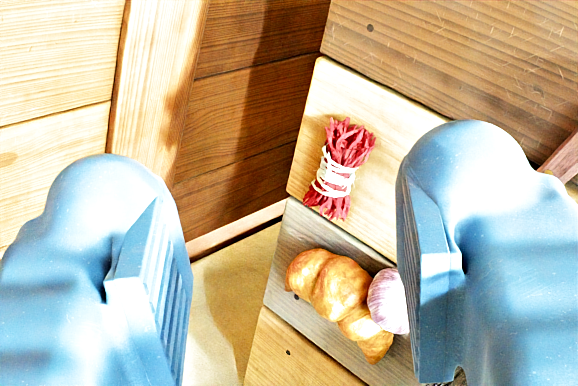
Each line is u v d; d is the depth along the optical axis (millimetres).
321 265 624
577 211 136
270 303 745
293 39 927
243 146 993
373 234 614
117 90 725
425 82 529
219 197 1026
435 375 144
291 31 912
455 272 128
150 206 151
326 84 598
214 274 1040
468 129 144
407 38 528
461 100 513
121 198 147
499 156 140
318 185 603
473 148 141
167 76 764
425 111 541
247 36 850
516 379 103
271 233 1160
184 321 166
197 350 902
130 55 702
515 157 143
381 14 537
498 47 479
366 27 551
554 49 451
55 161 732
